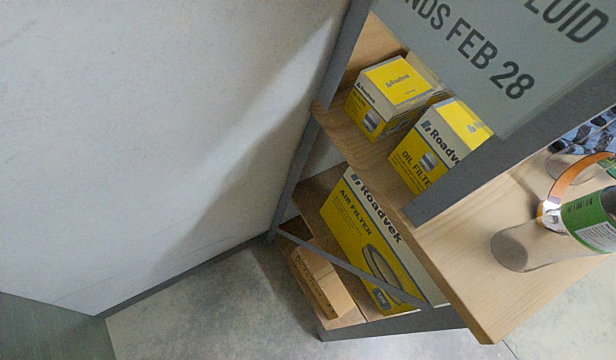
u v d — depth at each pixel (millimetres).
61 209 533
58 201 512
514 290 488
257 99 551
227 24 393
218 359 1183
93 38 326
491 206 555
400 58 567
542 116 303
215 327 1232
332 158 991
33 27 291
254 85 516
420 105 560
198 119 517
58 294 817
